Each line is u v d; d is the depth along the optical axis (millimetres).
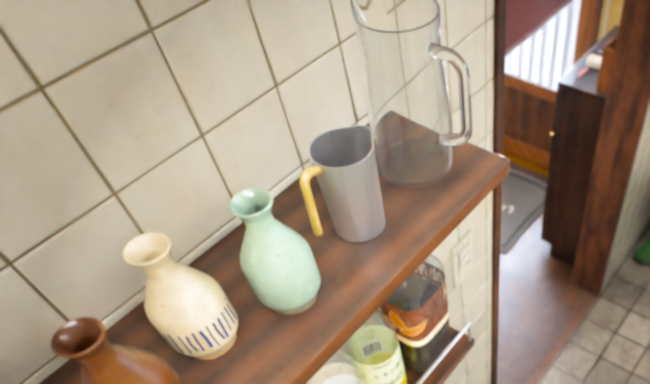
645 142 2124
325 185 577
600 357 2520
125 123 500
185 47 514
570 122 2215
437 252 1115
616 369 2484
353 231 626
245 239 517
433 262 1120
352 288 605
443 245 1123
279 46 596
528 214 3000
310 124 683
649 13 1665
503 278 2769
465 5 830
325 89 678
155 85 507
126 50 474
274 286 535
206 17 517
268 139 640
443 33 817
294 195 685
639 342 2564
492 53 951
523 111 3007
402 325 952
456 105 931
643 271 2797
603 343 2559
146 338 569
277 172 674
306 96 658
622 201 2218
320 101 680
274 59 599
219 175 608
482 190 698
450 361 1090
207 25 522
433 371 1077
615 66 1839
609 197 2238
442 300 970
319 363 568
